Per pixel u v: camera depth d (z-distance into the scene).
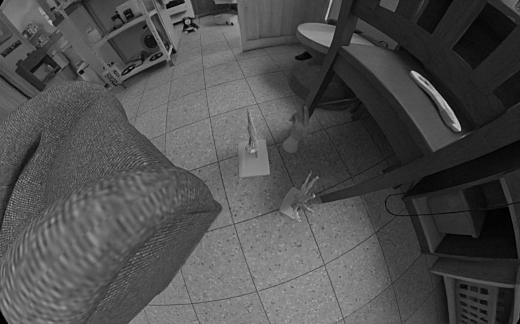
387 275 0.379
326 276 0.412
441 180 0.364
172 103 0.792
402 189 0.538
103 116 0.252
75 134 0.232
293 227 0.500
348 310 0.338
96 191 0.081
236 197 0.551
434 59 0.088
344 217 0.506
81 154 0.199
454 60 0.065
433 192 0.345
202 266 0.435
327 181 0.573
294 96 0.786
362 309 0.330
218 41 1.193
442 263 0.308
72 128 0.264
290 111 0.735
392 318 0.278
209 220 0.425
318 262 0.439
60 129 0.221
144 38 0.788
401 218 0.479
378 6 0.121
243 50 1.022
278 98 0.778
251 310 0.364
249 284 0.410
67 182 0.172
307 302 0.372
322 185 0.566
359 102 0.641
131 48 0.874
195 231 0.332
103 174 0.181
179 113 0.750
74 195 0.066
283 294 0.391
